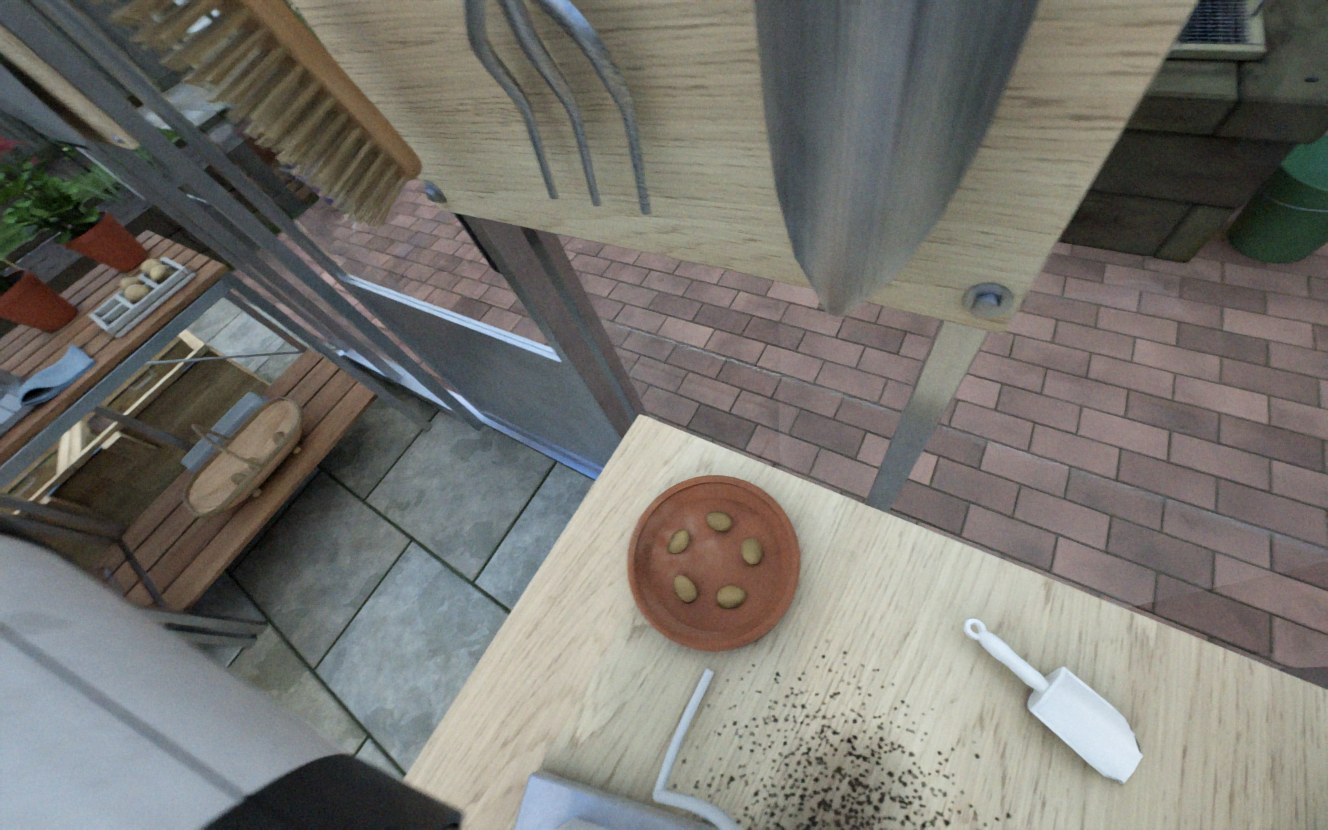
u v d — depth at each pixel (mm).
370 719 1208
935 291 210
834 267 177
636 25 177
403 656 1280
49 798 55
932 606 306
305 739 87
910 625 303
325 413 1521
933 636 297
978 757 260
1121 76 121
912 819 252
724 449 401
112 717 68
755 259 252
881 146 129
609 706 316
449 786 310
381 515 1559
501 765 310
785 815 266
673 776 287
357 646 1325
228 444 1411
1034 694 265
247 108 209
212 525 1369
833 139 133
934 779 259
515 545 1389
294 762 78
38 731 61
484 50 196
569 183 276
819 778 271
